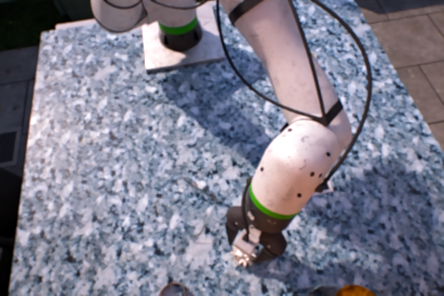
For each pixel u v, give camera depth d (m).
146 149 0.891
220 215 0.794
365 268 0.723
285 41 0.527
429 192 0.803
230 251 0.752
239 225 0.640
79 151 0.896
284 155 0.456
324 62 1.020
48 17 2.483
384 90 0.959
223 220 0.788
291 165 0.450
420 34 2.255
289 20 0.524
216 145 0.889
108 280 0.731
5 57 2.294
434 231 0.757
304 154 0.450
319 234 0.763
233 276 0.725
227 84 0.991
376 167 0.840
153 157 0.878
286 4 0.519
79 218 0.803
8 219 1.595
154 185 0.839
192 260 0.745
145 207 0.811
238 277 0.724
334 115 0.528
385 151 0.862
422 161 0.844
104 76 1.025
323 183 0.485
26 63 2.259
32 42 2.357
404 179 0.822
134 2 0.591
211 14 1.123
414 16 2.346
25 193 0.841
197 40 1.048
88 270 0.743
